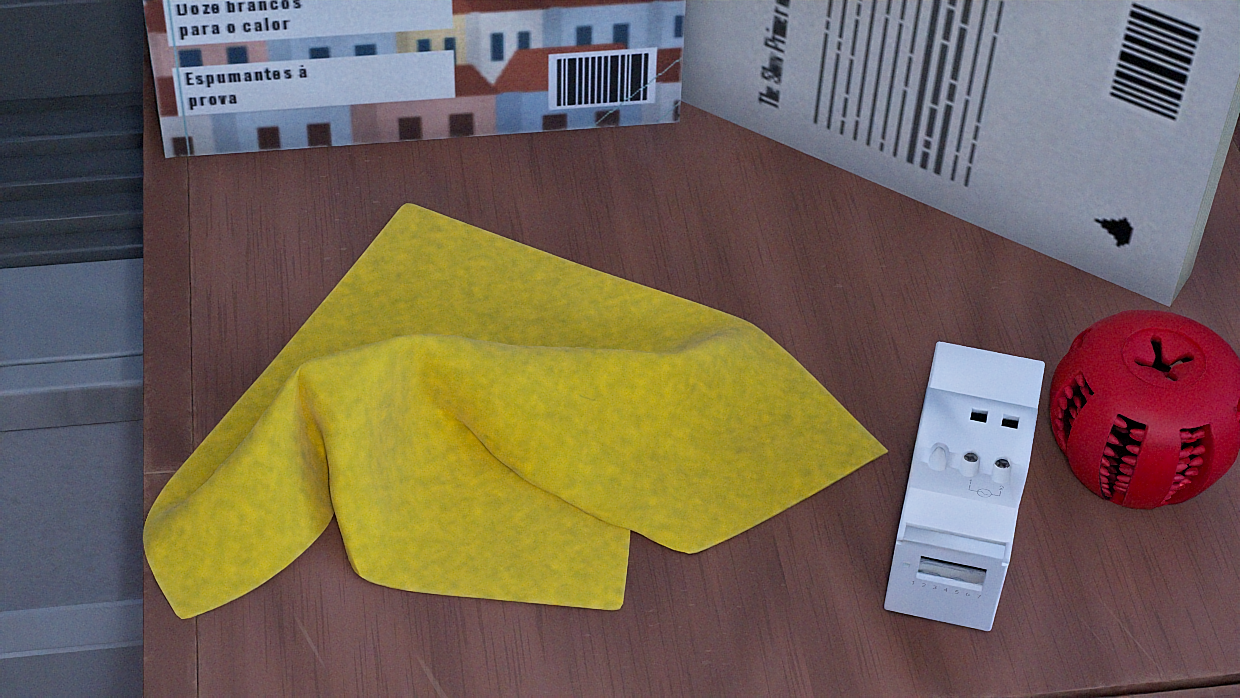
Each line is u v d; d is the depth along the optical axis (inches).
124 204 51.01
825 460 32.45
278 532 30.78
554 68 36.39
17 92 52.15
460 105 36.63
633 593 30.80
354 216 35.73
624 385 32.29
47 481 50.91
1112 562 31.41
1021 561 31.38
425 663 29.91
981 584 29.18
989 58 33.77
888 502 32.03
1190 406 30.36
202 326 34.00
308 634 30.18
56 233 50.26
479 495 31.82
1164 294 34.77
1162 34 31.83
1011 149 34.63
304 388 31.13
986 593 28.90
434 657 29.98
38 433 49.73
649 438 32.29
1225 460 30.76
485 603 30.62
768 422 32.91
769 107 36.86
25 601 53.87
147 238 35.26
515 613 30.52
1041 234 35.37
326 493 31.53
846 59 35.32
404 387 31.82
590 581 30.84
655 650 30.16
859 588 30.97
